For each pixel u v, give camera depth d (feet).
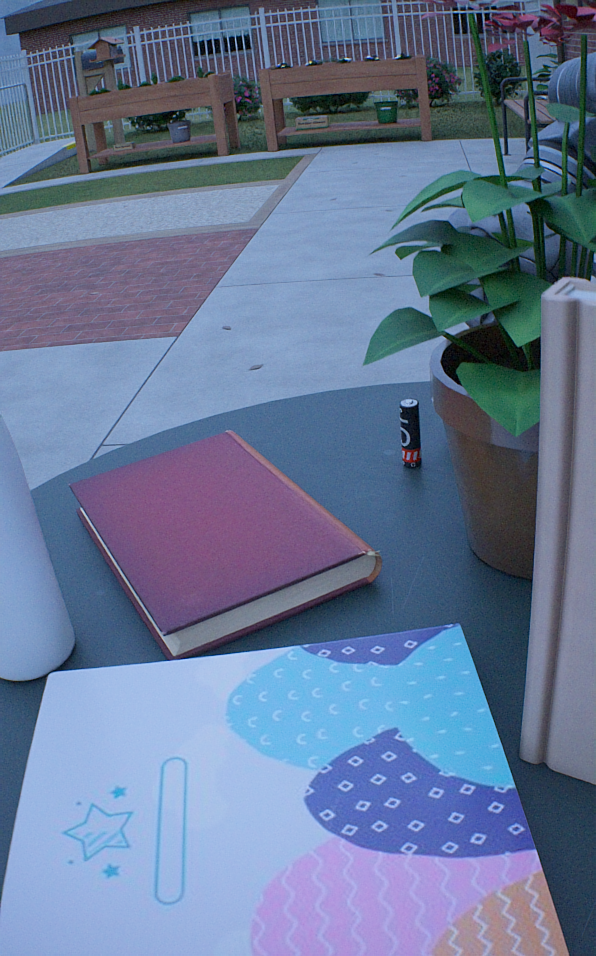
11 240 17.262
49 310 11.924
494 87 32.051
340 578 1.602
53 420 8.382
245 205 17.095
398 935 0.905
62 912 0.963
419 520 1.807
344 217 15.099
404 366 8.637
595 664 1.038
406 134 25.433
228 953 0.902
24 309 12.171
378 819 1.070
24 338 10.906
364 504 1.887
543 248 1.432
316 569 1.555
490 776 1.111
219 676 1.354
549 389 0.903
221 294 11.533
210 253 13.701
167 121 34.984
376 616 1.543
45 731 1.267
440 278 1.337
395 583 1.624
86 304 11.930
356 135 26.205
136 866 1.029
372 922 0.927
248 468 1.920
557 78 1.891
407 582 1.622
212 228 15.400
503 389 1.265
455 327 9.505
